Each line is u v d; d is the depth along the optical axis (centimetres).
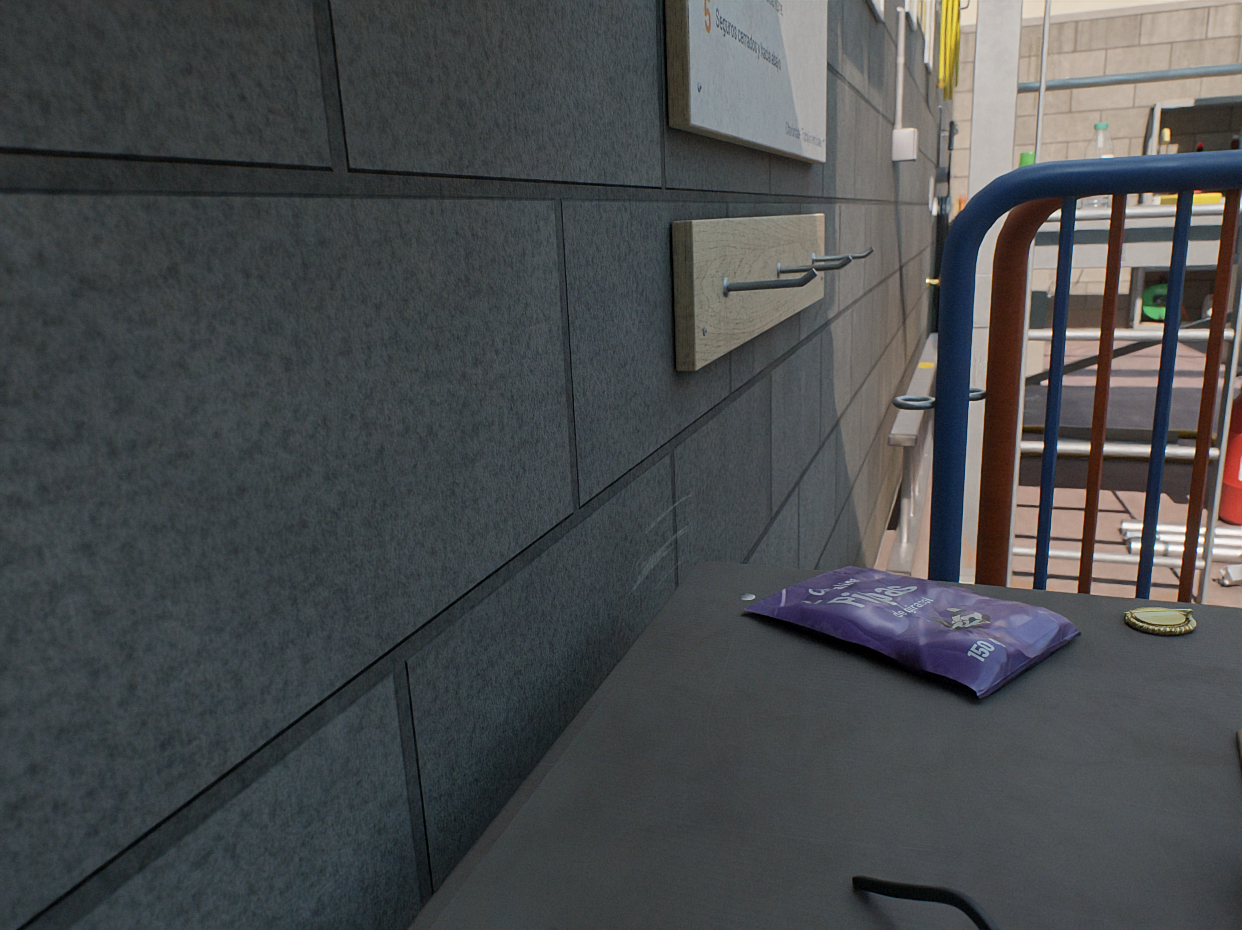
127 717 27.5
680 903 33.5
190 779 29.9
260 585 32.4
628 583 68.4
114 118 26.1
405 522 40.7
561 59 53.2
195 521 29.5
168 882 29.2
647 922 32.7
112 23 25.9
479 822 48.5
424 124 40.5
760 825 37.6
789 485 129.0
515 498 50.5
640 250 67.2
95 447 26.0
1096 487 89.3
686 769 41.7
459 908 33.8
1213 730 42.8
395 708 40.7
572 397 57.1
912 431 244.4
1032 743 42.4
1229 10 612.1
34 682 24.6
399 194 39.0
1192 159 74.9
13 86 23.3
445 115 42.0
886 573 60.6
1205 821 36.6
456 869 35.9
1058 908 32.4
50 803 25.3
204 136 29.1
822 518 160.7
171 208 28.1
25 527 24.2
